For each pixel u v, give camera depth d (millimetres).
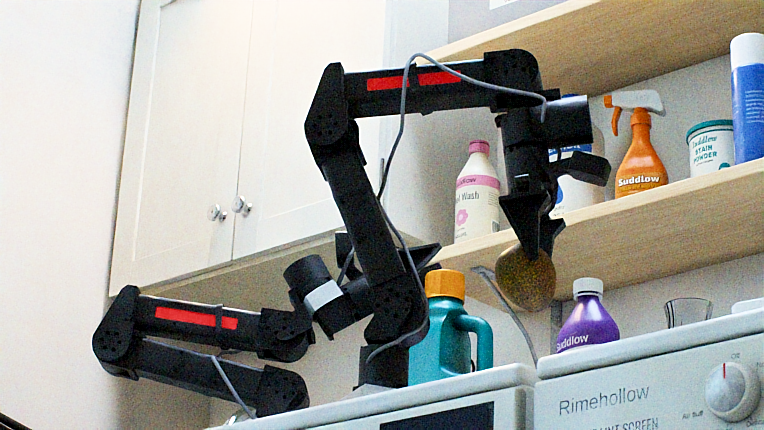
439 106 2280
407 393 2024
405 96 2238
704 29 2778
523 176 2128
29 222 3217
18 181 3218
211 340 2551
